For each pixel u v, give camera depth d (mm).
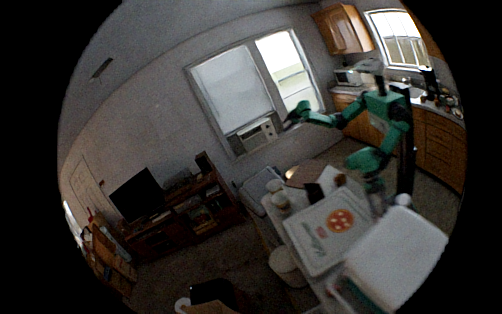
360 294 366
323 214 831
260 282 1537
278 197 1030
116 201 2078
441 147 1107
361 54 2292
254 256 1883
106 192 2195
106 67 1022
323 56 2593
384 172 2021
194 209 2415
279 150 2864
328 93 2813
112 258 1834
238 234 2285
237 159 2699
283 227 929
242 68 2363
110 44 744
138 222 2328
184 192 2157
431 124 1175
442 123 984
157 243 2230
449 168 1026
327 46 2509
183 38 1867
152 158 2338
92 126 1837
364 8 1522
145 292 1630
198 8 1211
